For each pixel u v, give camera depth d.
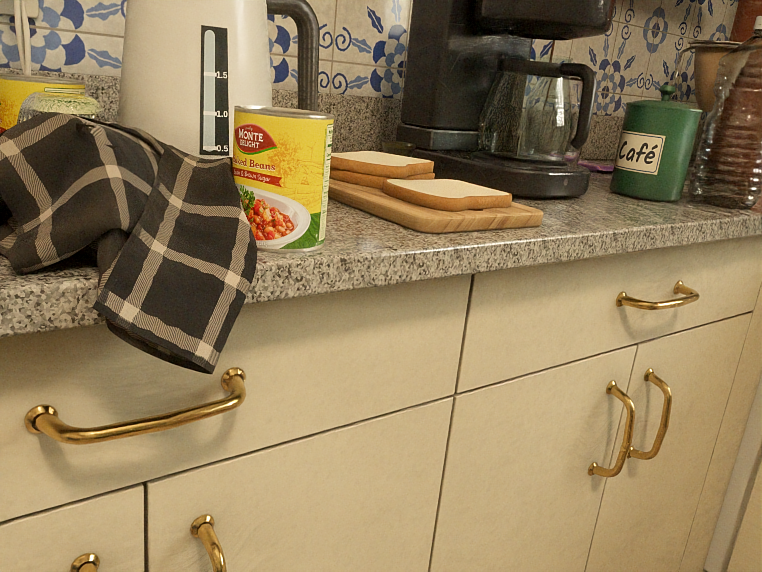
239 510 0.579
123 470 0.499
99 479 0.490
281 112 0.528
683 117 0.935
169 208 0.468
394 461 0.684
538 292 0.746
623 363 0.913
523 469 0.840
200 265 0.445
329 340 0.583
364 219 0.652
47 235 0.398
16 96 0.585
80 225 0.399
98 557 0.506
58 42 0.837
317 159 0.497
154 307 0.418
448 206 0.647
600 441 0.941
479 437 0.762
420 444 0.701
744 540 1.309
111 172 0.423
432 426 0.704
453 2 0.902
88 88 0.854
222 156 0.613
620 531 1.074
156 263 0.429
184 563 0.560
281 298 0.491
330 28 1.059
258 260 0.480
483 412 0.752
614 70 1.524
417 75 0.960
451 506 0.769
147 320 0.414
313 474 0.620
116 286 0.404
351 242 0.558
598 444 0.940
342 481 0.647
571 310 0.797
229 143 0.614
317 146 0.494
